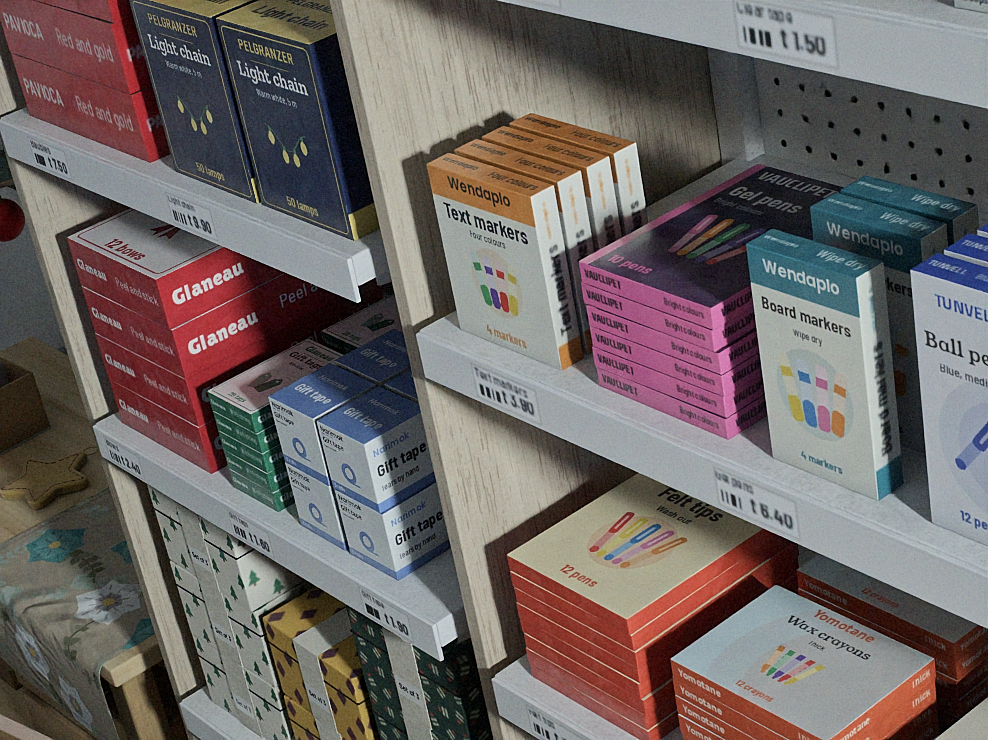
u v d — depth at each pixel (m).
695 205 1.298
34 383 2.730
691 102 1.550
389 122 1.371
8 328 3.189
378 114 1.363
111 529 2.505
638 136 1.524
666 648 1.433
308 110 1.430
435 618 1.599
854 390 1.109
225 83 1.507
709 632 1.396
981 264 1.031
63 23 1.677
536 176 1.295
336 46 1.405
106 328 1.894
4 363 2.775
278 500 1.773
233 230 1.557
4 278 3.105
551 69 1.451
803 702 1.315
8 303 3.140
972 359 1.027
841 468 1.147
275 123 1.476
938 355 1.045
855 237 1.133
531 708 1.522
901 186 1.154
